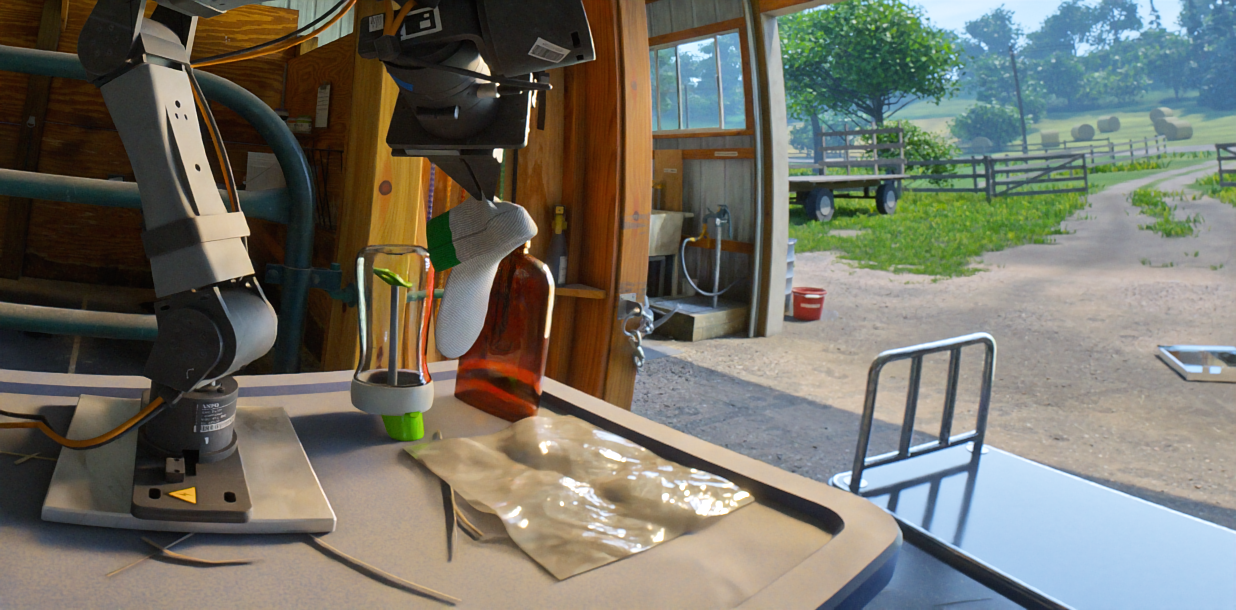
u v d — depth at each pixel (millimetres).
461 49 347
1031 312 2141
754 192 3177
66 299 3456
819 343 2498
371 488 340
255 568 247
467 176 434
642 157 1160
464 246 444
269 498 309
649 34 4623
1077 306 1990
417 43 351
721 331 2904
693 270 3627
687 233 3781
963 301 2700
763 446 1507
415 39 354
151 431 357
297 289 994
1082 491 492
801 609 148
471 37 338
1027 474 635
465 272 451
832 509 220
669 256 3889
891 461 854
